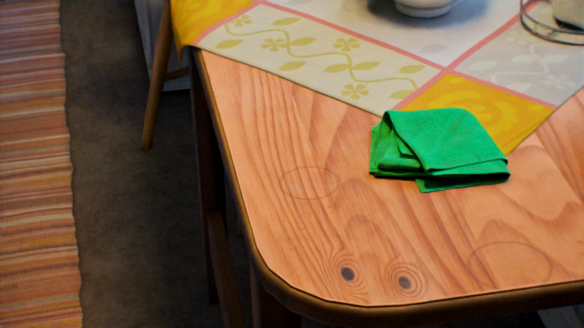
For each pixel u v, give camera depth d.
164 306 2.395
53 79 3.102
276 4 1.701
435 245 1.260
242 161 1.391
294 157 1.395
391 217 1.300
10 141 2.873
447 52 1.583
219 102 1.495
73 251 2.532
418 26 1.642
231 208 2.653
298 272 1.229
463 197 1.327
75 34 3.305
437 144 1.379
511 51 1.582
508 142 1.410
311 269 1.232
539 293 1.206
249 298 2.410
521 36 1.614
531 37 1.612
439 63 1.561
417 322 1.193
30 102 3.013
